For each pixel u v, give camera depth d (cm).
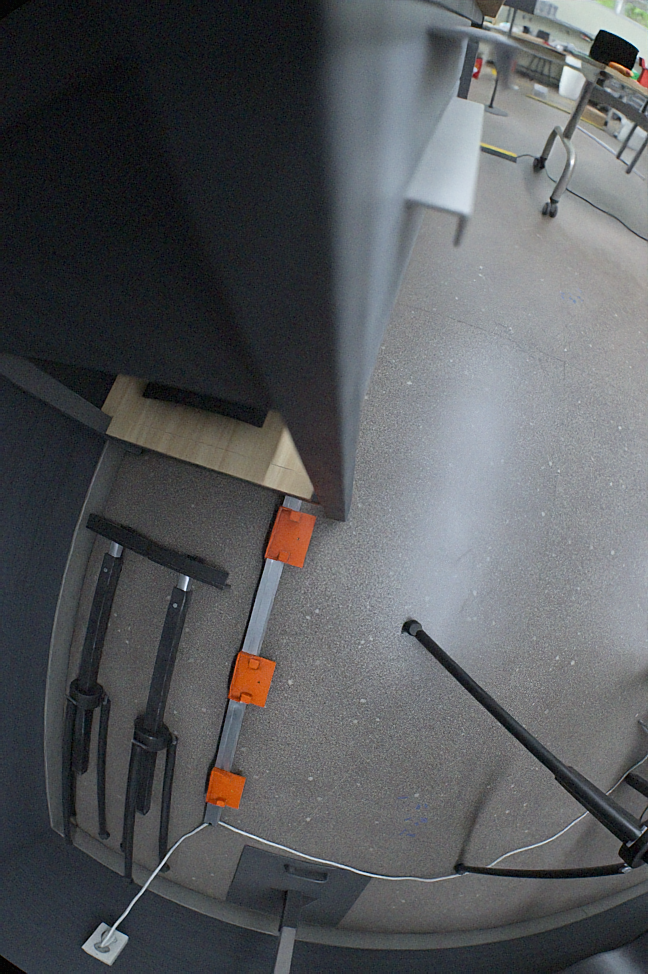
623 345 78.6
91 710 55.2
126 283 12.0
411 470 70.3
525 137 113.3
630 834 17.4
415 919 42.9
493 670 61.4
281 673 61.8
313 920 43.0
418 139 10.5
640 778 47.1
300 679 61.6
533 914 38.6
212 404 50.8
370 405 73.4
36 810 38.0
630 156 130.3
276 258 7.1
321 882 45.2
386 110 5.2
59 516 55.1
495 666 61.6
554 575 65.3
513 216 90.3
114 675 60.7
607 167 113.8
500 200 92.6
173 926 28.2
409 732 58.9
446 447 71.4
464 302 80.0
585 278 84.3
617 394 74.8
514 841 49.9
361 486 69.7
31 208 6.7
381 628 63.8
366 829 53.0
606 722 56.7
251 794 55.2
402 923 42.5
